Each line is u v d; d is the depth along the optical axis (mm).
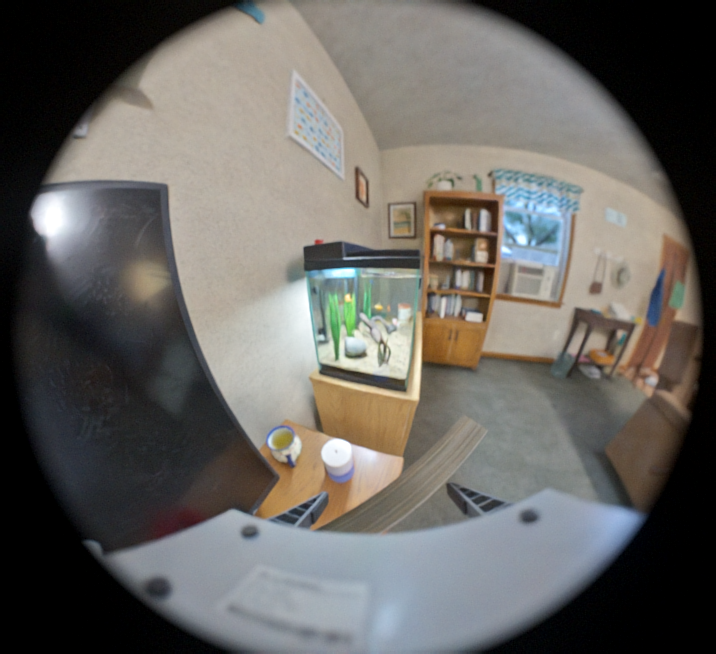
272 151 339
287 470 374
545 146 611
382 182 1505
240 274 365
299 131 389
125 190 53
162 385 115
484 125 703
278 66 188
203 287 281
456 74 343
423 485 78
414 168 1330
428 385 1454
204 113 139
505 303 1513
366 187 1069
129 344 85
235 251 338
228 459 184
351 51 286
